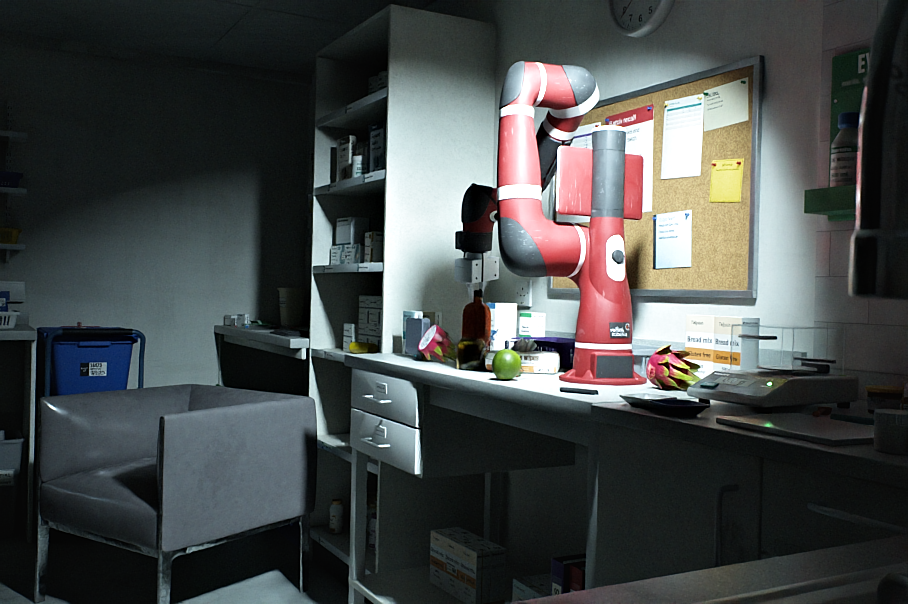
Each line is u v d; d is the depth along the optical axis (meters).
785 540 1.310
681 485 1.502
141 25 4.096
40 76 4.361
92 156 4.483
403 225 3.060
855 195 1.786
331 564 3.506
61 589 3.269
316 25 4.030
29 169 4.347
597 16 2.704
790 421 1.436
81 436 3.161
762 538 1.348
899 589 0.632
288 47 4.408
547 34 2.938
